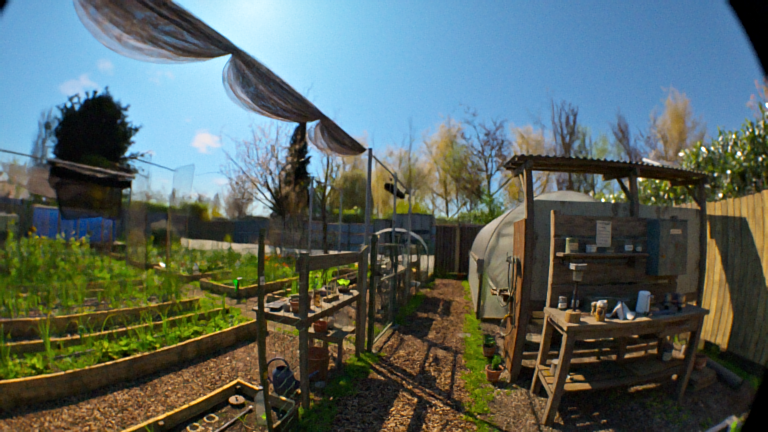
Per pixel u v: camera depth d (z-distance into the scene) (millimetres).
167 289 3783
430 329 3809
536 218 2170
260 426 1330
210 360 2262
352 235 13080
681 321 1024
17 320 1071
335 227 13392
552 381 1505
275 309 1926
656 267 1363
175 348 2037
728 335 898
